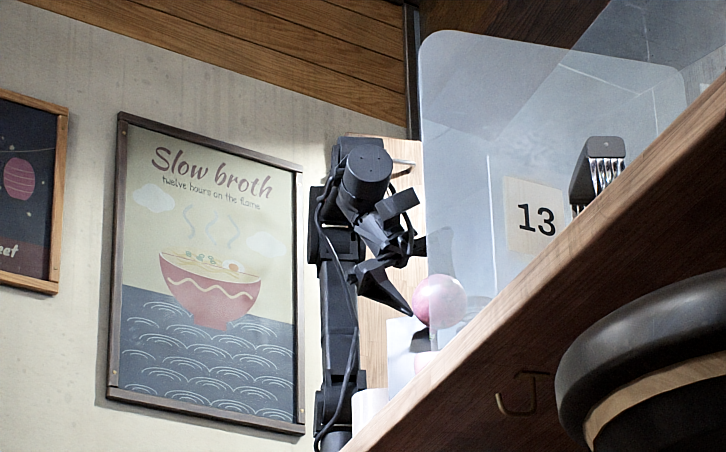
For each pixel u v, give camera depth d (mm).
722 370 937
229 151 3604
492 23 3633
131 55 3557
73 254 3291
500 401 1823
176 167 3512
